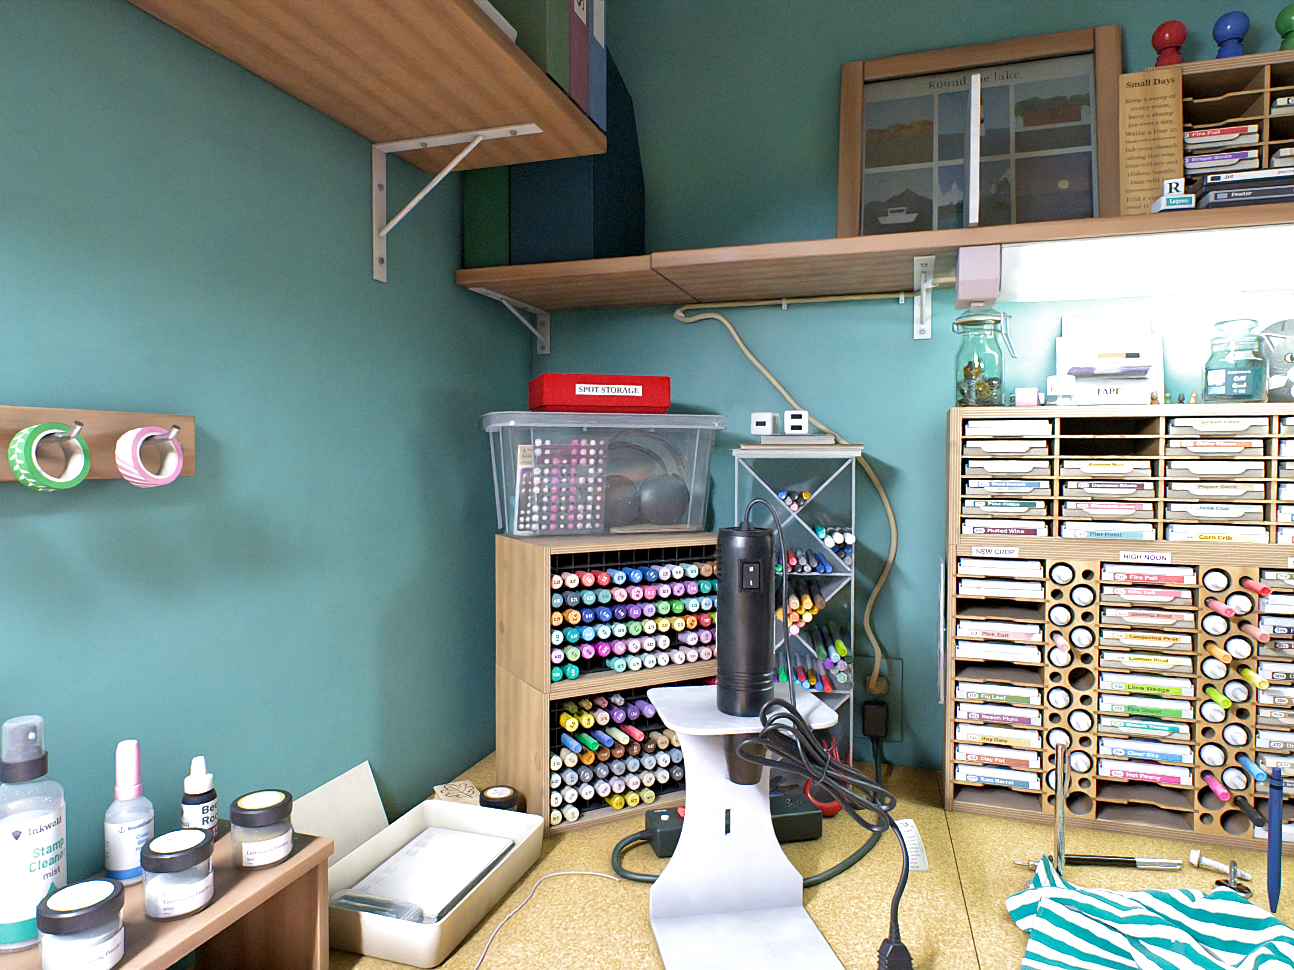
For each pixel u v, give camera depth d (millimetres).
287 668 812
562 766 971
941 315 1127
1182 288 857
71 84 599
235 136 743
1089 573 977
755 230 1204
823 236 1174
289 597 814
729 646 700
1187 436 919
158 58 667
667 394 1037
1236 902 704
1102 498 955
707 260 974
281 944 665
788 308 1192
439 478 1068
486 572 1188
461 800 975
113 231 632
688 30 1228
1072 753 974
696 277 1049
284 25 671
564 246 1056
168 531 681
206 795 651
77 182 604
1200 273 829
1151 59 1041
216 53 722
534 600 948
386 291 957
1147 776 942
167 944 522
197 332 706
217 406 727
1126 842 928
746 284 1092
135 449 599
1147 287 858
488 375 1188
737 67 1207
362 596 922
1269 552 897
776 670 1052
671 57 1238
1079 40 1046
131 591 649
